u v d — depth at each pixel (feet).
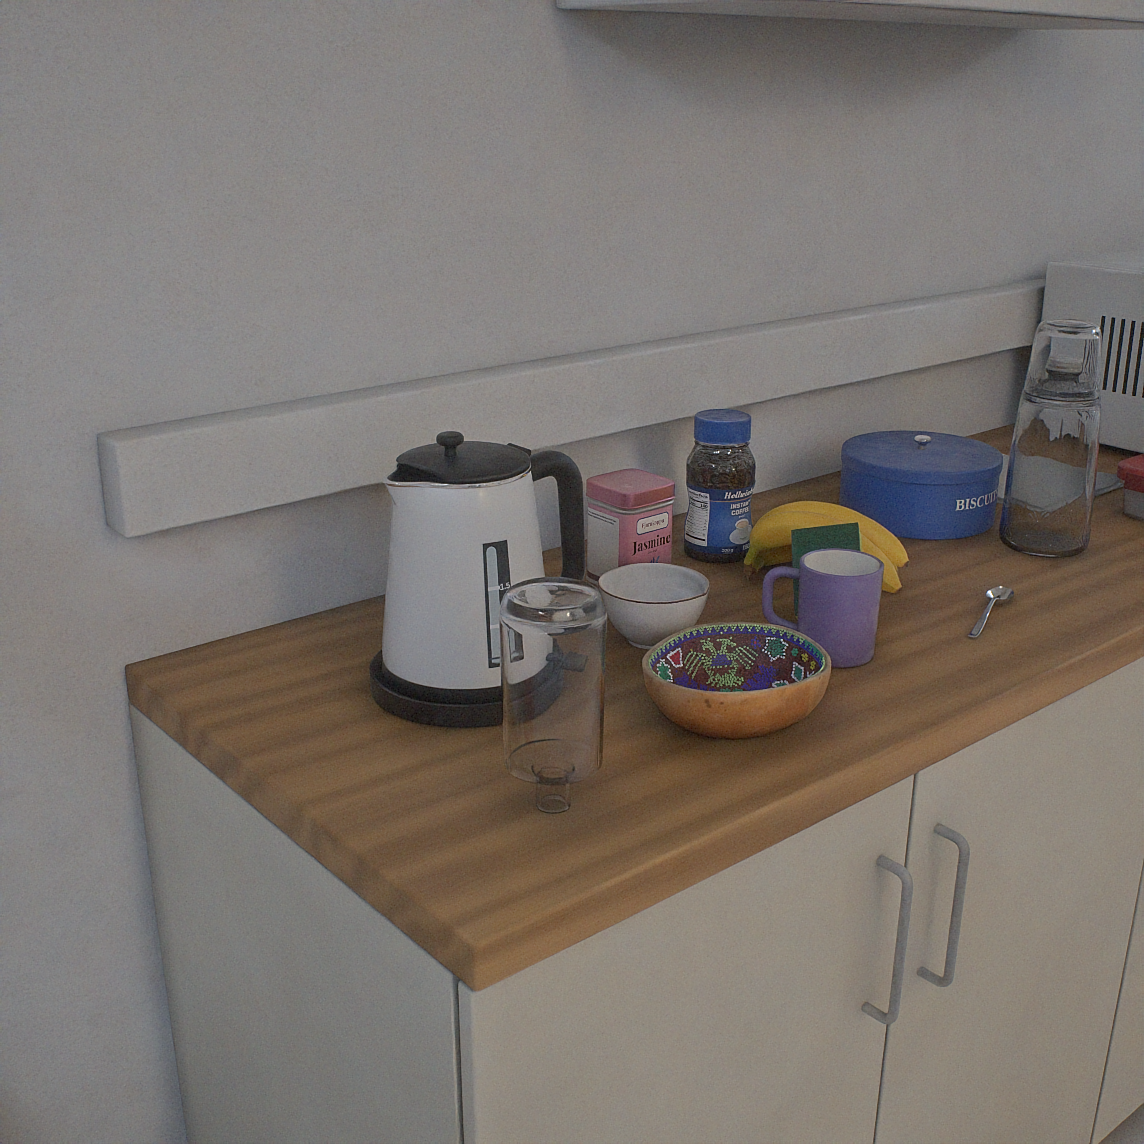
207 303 4.172
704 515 5.143
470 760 3.730
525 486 3.878
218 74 3.995
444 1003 3.116
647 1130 3.606
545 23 4.680
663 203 5.250
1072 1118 5.549
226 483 4.199
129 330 4.037
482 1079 3.127
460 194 4.651
